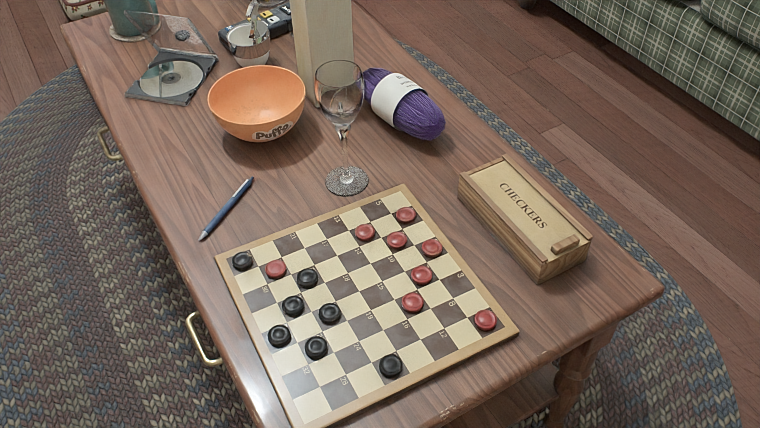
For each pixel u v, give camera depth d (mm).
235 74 1118
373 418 778
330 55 1106
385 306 869
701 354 1335
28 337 1383
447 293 881
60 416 1264
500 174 981
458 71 1991
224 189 1034
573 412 1256
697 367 1316
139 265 1507
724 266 1488
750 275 1470
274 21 1298
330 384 795
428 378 804
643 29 1785
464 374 815
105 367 1333
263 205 1010
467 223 980
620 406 1263
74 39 1320
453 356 818
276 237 951
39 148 1778
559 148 1757
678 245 1530
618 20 1848
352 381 797
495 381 808
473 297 876
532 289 899
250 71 1127
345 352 824
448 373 816
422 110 1051
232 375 822
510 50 2060
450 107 1161
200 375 1319
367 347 828
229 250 936
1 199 1652
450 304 869
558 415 1180
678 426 1235
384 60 1258
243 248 938
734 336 1367
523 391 1129
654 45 1773
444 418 781
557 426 1213
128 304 1435
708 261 1498
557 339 846
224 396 1288
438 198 1015
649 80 1950
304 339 837
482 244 953
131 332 1388
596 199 1631
